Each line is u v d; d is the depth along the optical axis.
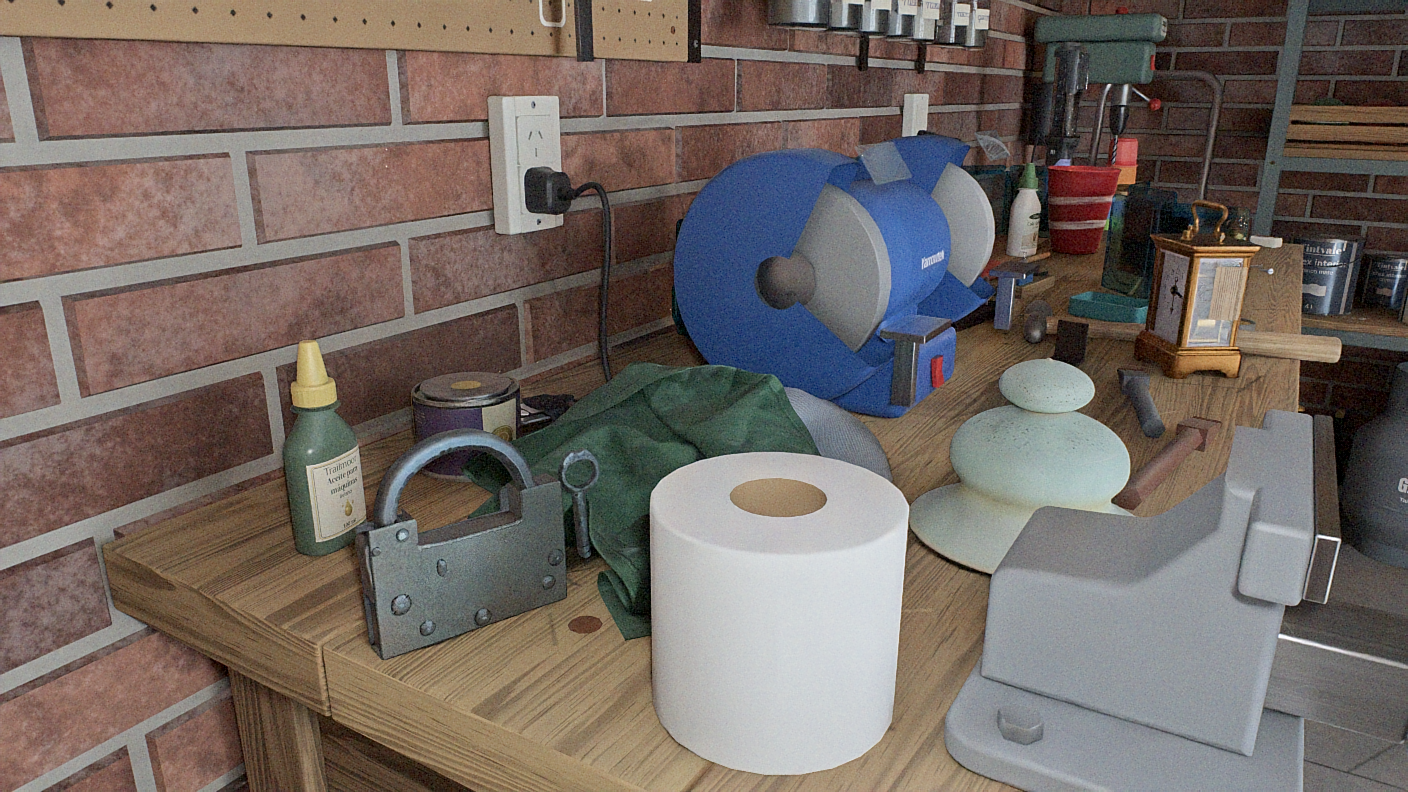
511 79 0.815
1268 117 2.576
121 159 0.560
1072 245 1.595
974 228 0.912
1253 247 0.871
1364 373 2.605
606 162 0.946
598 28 0.872
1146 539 0.411
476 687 0.439
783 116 1.264
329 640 0.480
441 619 0.470
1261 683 0.357
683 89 1.042
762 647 0.363
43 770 0.571
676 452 0.580
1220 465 0.698
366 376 0.735
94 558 0.579
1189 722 0.374
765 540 0.362
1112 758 0.369
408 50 0.707
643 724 0.413
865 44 1.421
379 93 0.704
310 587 0.527
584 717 0.418
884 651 0.385
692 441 0.594
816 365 0.707
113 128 0.548
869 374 0.693
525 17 0.790
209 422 0.630
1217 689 0.365
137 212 0.568
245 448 0.656
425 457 0.449
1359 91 2.449
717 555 0.358
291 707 0.603
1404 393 2.335
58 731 0.575
